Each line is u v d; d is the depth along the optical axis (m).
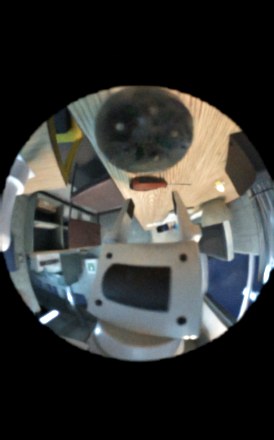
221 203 0.310
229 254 0.354
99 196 0.632
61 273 1.730
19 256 0.476
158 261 0.060
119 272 0.052
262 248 0.053
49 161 0.160
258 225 0.064
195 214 0.624
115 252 0.076
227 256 0.363
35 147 0.089
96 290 0.057
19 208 0.571
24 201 0.653
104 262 0.072
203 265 1.125
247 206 0.328
